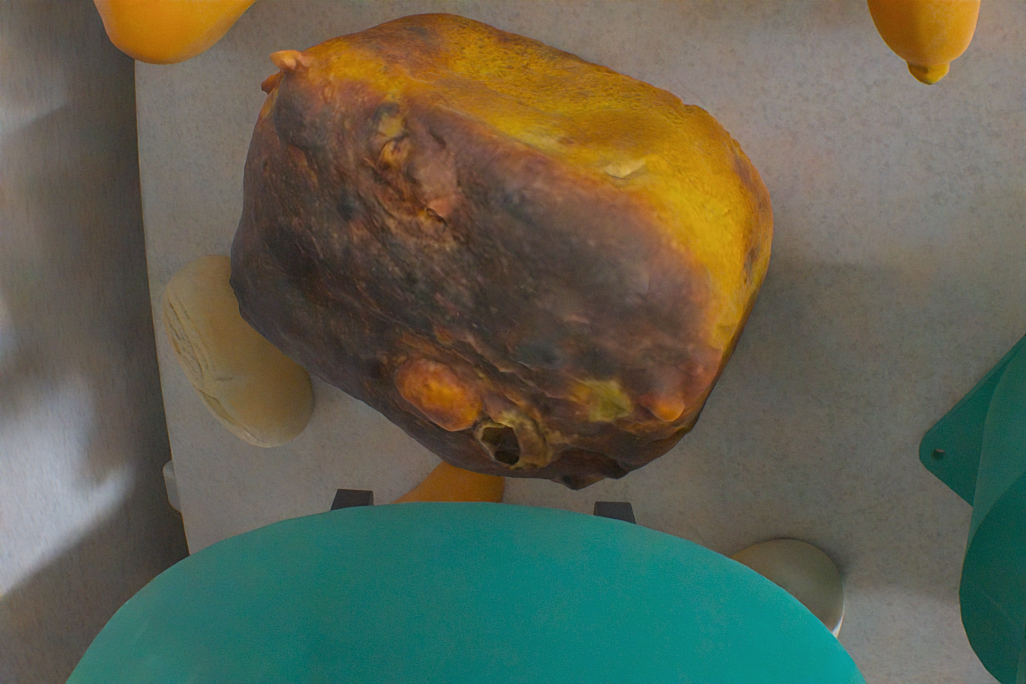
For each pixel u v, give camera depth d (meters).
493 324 0.234
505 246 0.223
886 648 0.343
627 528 0.070
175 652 0.053
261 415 0.421
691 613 0.058
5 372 0.497
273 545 0.065
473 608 0.054
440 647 0.050
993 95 0.220
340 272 0.250
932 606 0.320
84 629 0.679
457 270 0.233
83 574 0.652
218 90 0.379
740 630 0.057
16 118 0.425
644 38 0.270
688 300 0.222
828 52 0.242
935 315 0.264
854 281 0.275
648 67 0.275
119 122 0.501
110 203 0.526
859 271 0.272
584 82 0.264
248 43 0.356
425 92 0.237
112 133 0.500
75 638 0.671
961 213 0.243
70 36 0.433
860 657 0.354
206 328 0.405
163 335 0.506
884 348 0.280
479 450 0.272
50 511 0.587
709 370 0.233
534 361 0.236
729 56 0.259
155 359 0.638
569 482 0.277
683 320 0.224
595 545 0.064
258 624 0.054
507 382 0.245
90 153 0.490
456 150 0.225
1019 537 0.202
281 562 0.062
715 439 0.337
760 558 0.327
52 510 0.589
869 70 0.237
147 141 0.424
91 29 0.444
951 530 0.299
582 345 0.230
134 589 0.731
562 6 0.279
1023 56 0.209
